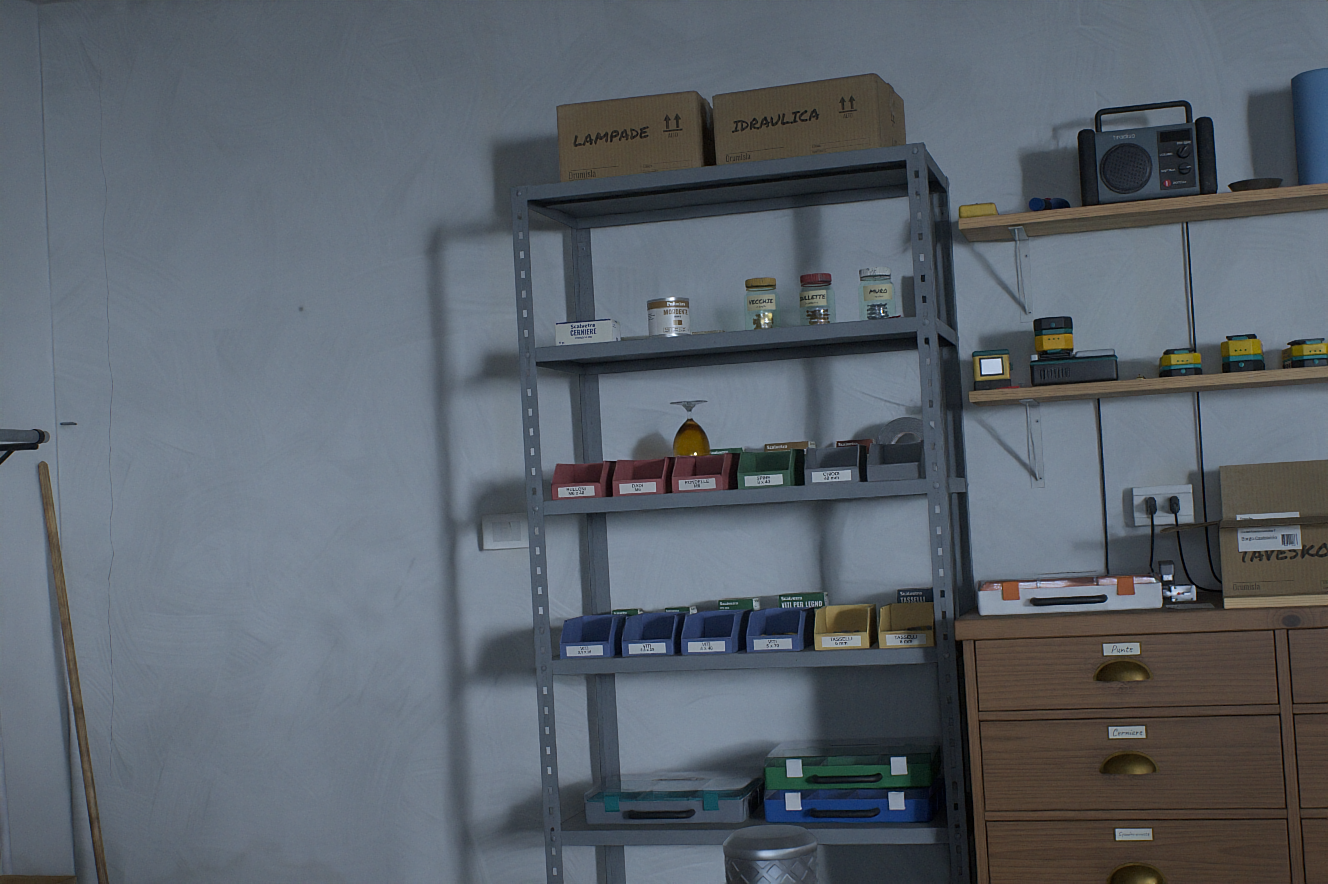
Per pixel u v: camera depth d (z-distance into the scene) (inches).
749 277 154.83
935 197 150.13
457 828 160.66
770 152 140.24
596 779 157.35
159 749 168.99
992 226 140.90
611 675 156.65
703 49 156.45
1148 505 142.57
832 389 152.63
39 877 150.87
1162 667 123.84
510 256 160.73
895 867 150.15
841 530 152.11
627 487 140.73
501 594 160.09
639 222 156.85
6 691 163.13
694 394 155.88
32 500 168.78
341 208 165.29
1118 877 123.57
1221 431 144.05
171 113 170.31
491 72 161.72
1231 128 144.46
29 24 173.32
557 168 159.76
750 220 154.94
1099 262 146.95
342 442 164.74
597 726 157.46
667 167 143.71
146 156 170.93
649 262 157.29
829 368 152.75
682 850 155.11
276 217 166.99
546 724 140.82
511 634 159.69
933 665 149.73
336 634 164.23
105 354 171.50
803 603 147.41
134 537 170.29
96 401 171.71
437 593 161.78
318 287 165.77
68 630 166.65
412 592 162.43
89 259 172.26
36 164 172.86
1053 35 148.39
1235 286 144.05
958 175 150.23
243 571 167.09
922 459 135.32
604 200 148.71
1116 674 123.67
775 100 140.19
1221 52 144.75
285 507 166.11
